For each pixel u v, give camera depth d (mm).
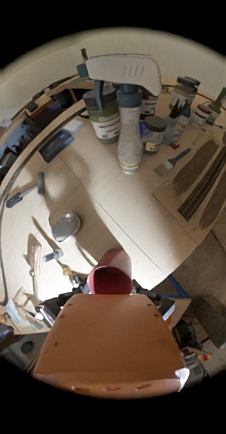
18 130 885
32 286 232
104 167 255
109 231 234
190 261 1132
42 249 244
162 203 221
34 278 221
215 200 206
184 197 216
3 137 514
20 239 257
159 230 224
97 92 61
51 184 266
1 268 249
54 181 266
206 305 824
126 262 166
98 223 238
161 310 69
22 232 259
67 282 226
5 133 502
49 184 267
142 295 89
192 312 978
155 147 204
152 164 244
